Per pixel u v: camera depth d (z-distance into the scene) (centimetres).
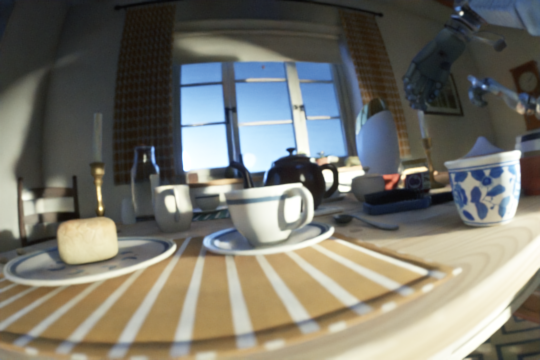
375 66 145.7
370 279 13.1
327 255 19.5
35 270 13.8
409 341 7.3
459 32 32.0
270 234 22.1
